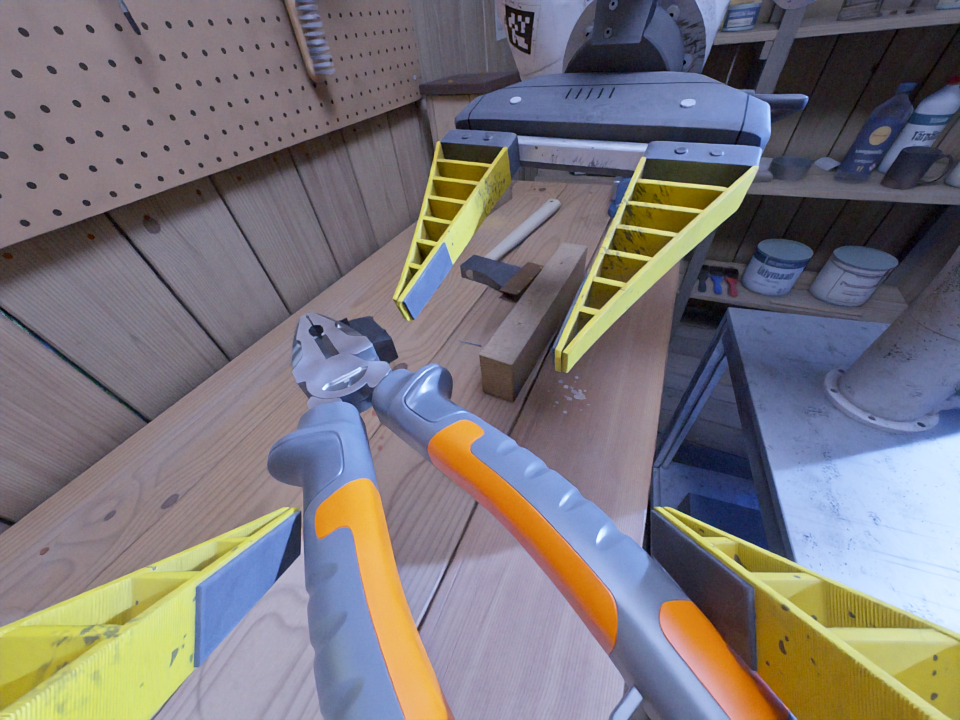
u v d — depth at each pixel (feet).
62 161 1.110
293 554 0.279
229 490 1.260
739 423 4.439
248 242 1.771
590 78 0.561
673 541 0.255
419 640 0.230
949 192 3.320
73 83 1.093
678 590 0.223
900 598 1.188
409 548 1.060
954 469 1.472
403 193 2.707
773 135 4.270
